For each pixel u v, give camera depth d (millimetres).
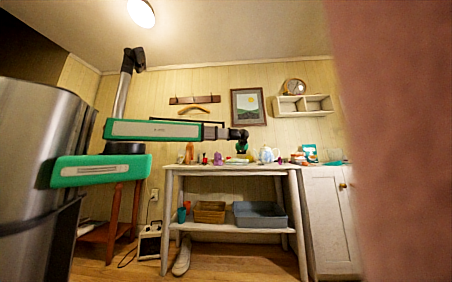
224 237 1022
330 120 1203
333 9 72
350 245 672
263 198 1084
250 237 1006
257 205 1012
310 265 708
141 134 442
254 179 1129
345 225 699
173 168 858
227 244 996
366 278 58
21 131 254
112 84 1542
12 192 231
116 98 580
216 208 994
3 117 242
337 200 741
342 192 743
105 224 1038
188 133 501
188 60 1432
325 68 1349
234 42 1202
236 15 955
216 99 1345
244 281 696
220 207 995
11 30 1469
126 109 1431
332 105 1102
